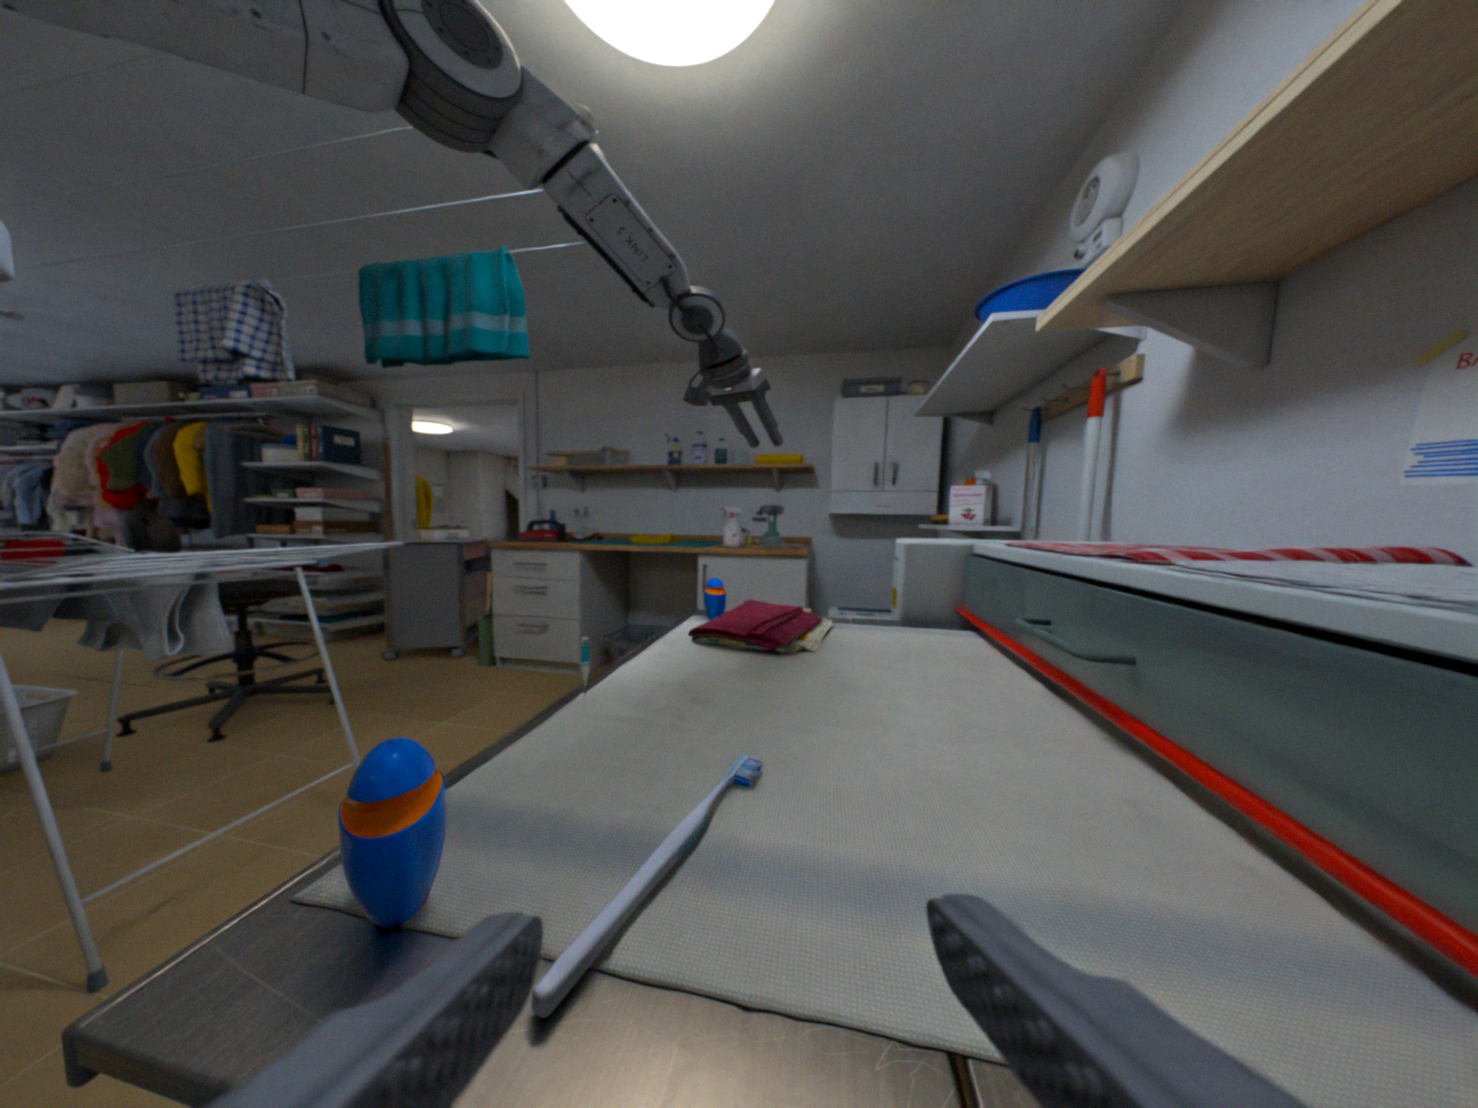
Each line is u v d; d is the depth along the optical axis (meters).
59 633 3.033
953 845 0.255
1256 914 0.213
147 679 2.225
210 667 2.411
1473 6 0.286
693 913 0.210
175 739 1.644
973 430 1.892
